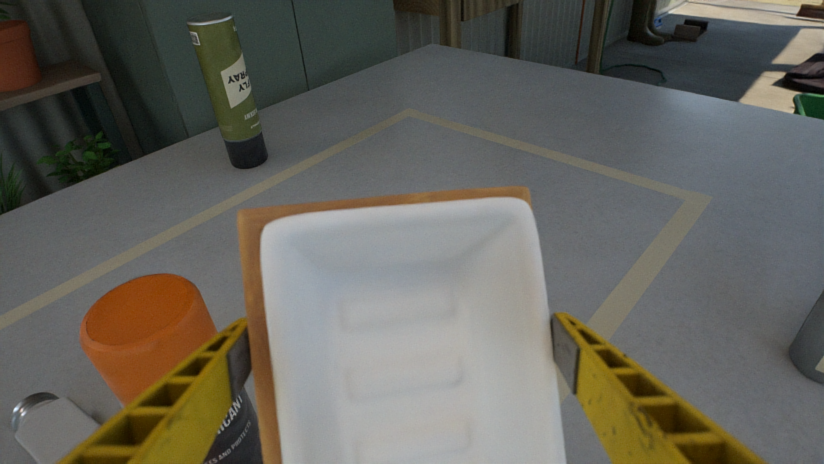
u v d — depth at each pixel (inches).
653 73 125.75
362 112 38.23
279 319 5.28
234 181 30.51
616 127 33.45
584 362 5.15
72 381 18.47
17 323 21.25
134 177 31.84
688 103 36.10
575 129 33.55
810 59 119.87
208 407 4.67
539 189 27.58
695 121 33.55
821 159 28.48
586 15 130.96
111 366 9.33
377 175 29.99
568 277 21.57
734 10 175.09
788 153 29.27
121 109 54.80
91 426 14.64
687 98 36.87
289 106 40.28
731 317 19.08
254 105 30.26
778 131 31.69
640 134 32.39
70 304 22.08
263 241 5.34
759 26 156.80
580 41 133.21
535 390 6.08
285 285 5.39
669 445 3.57
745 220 24.11
